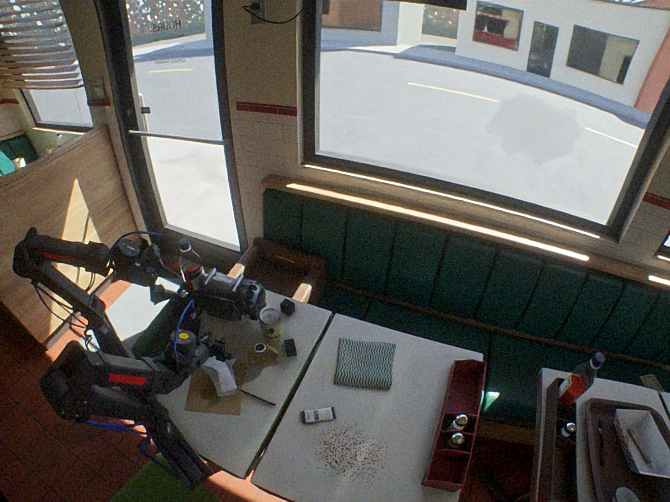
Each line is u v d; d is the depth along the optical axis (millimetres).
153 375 614
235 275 1448
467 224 1302
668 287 1044
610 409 795
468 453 696
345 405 874
